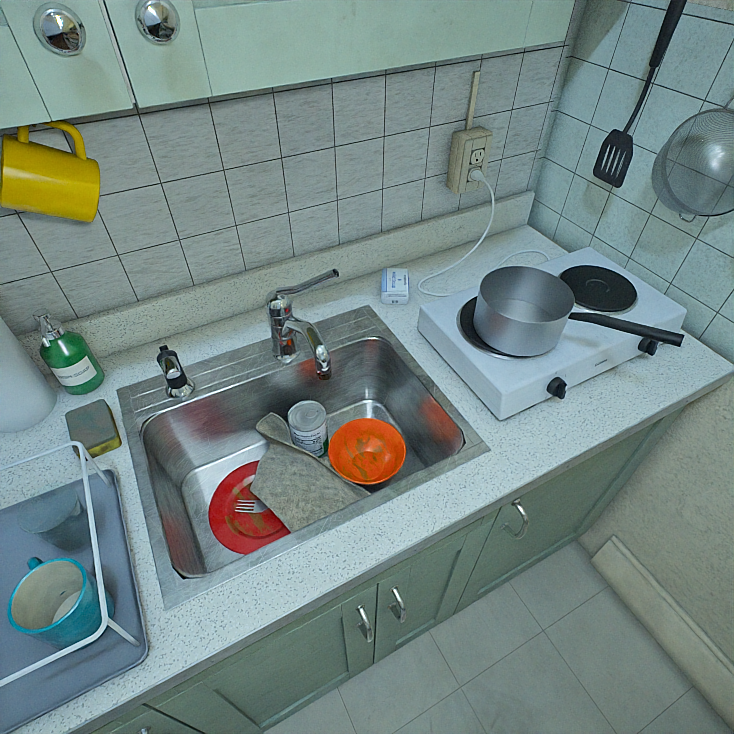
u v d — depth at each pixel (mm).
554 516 1178
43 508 710
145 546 675
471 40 556
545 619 1442
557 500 1084
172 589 632
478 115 1008
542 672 1347
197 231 880
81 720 537
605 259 1039
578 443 797
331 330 986
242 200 882
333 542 679
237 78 466
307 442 928
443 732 1253
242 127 799
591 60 988
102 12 404
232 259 952
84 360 830
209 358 929
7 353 738
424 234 1130
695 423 1062
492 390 802
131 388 876
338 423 1047
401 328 995
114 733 688
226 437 954
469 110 982
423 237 1135
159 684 562
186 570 710
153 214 822
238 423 946
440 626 1428
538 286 880
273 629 625
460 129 1009
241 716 967
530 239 1234
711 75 809
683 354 943
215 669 715
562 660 1367
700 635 1250
